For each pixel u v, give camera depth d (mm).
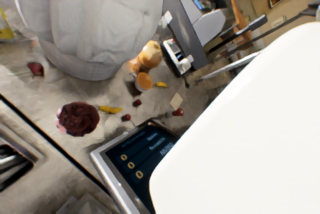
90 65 237
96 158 183
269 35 3466
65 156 247
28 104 225
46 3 128
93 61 189
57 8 119
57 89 258
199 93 676
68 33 147
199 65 636
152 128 249
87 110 236
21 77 226
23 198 199
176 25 583
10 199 191
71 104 225
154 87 451
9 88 213
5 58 217
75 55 199
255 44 3759
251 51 3804
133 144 207
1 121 200
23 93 223
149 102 421
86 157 268
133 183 147
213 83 841
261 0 3170
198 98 657
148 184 145
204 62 611
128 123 352
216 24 493
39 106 234
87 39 152
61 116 213
